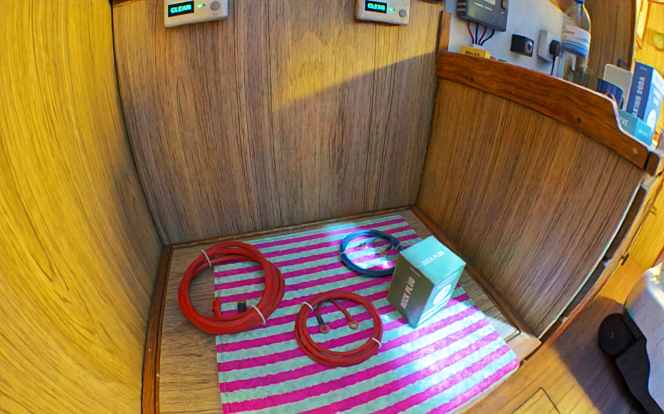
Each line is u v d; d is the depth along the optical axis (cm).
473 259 52.4
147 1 27.4
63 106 18.8
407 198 69.5
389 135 57.4
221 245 48.9
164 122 40.2
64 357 14.3
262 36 38.4
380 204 67.5
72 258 20.3
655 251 91.8
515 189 39.8
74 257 20.7
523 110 34.8
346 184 60.8
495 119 41.0
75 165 22.4
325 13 39.2
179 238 53.7
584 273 27.5
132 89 34.7
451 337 37.6
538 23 50.5
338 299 43.7
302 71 44.2
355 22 41.6
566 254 30.8
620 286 94.5
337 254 53.4
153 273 45.0
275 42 39.7
